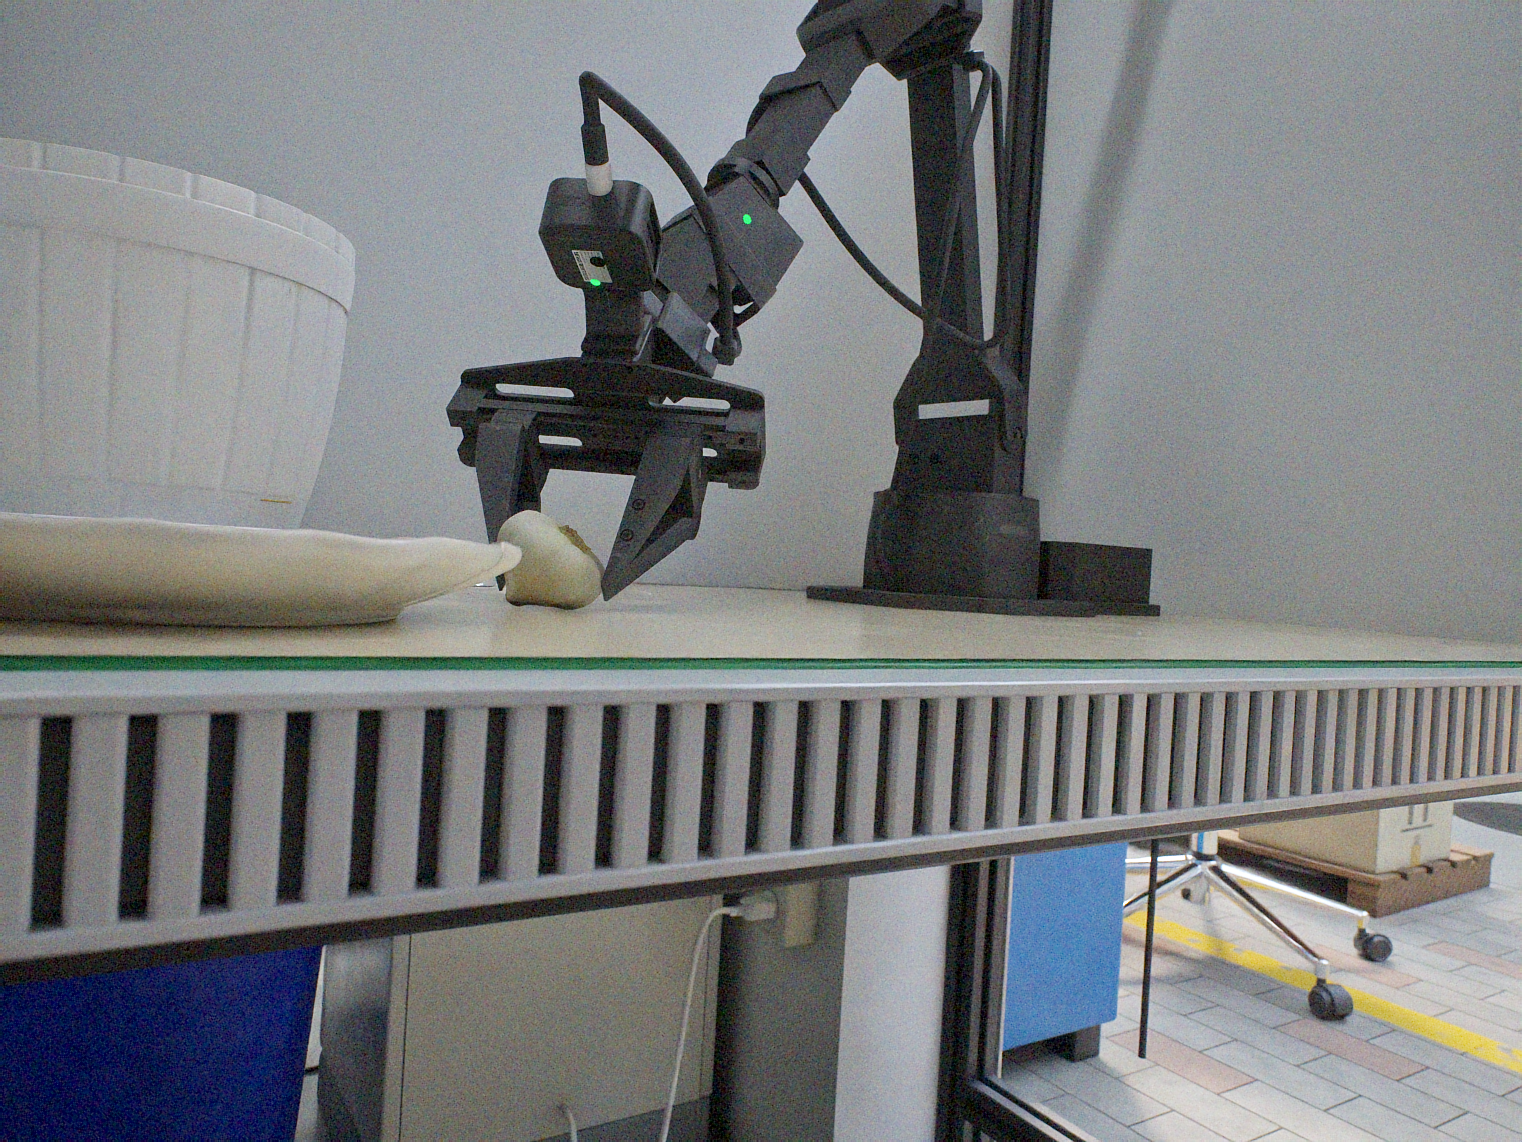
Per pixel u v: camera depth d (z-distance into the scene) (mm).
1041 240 1106
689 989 1151
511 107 846
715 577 958
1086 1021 1592
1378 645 571
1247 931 2285
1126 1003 1855
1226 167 923
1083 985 1585
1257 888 2162
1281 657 415
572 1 868
